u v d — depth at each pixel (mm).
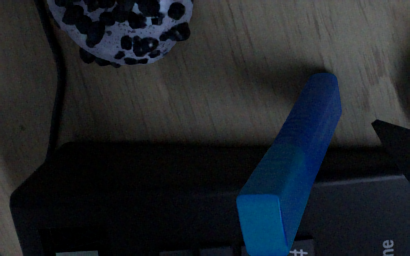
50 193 366
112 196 361
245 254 367
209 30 376
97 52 364
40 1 394
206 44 379
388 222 364
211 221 364
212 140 401
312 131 309
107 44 359
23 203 364
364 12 349
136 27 350
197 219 364
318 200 359
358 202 360
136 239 369
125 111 409
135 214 363
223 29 373
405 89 359
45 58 411
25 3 400
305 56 367
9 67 420
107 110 413
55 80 415
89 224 365
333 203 360
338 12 353
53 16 367
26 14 403
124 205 361
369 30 352
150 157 392
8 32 411
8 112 434
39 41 407
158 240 369
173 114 401
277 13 362
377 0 345
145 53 355
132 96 404
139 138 414
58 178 381
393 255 372
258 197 259
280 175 270
